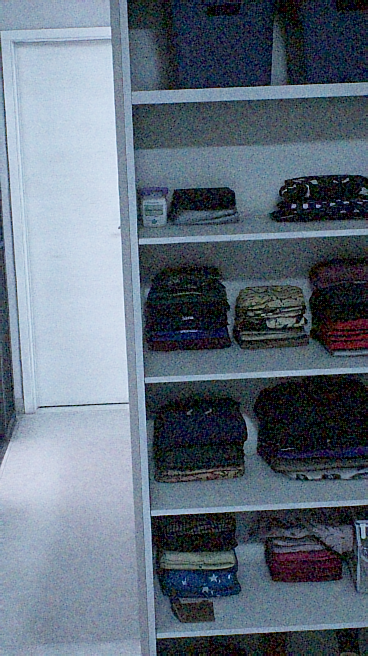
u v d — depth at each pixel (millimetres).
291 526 3447
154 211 3213
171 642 3642
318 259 3449
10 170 6948
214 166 3389
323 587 3410
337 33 2943
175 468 3341
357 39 2948
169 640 3640
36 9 6804
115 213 7145
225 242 3429
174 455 3305
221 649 3573
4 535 5210
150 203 3210
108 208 7138
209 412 3363
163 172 3386
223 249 3432
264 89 2918
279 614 3246
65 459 6271
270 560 3506
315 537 3467
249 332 3320
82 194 7116
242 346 3334
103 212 7141
